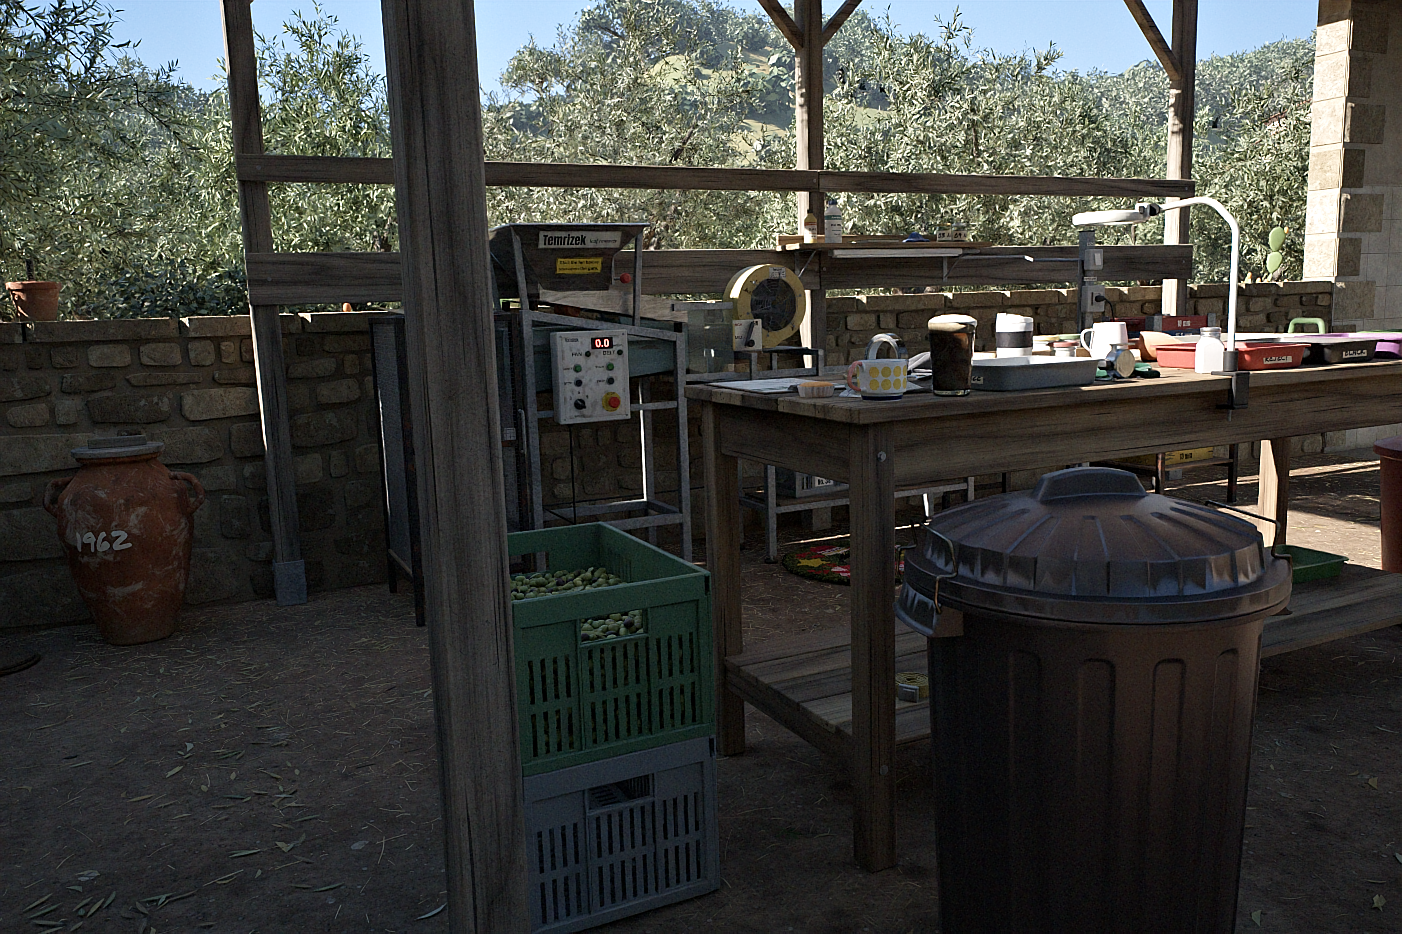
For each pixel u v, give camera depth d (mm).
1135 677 1380
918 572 1542
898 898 1894
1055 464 2068
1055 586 1390
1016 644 1431
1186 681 1386
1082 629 1354
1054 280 5311
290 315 3920
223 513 3914
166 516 3462
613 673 1795
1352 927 1769
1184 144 5613
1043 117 16463
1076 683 1399
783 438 2136
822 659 2425
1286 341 2671
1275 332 6327
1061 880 1458
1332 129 6380
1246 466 6236
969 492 4712
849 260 4775
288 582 3911
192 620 3781
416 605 3594
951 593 1467
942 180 4943
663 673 1826
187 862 2102
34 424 3626
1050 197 23033
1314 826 2100
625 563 2160
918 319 5169
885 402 1891
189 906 1947
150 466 3492
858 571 1912
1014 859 1496
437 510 1285
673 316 4024
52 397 3653
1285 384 2277
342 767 2516
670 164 11961
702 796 1890
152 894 1992
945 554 1528
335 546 4116
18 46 9574
